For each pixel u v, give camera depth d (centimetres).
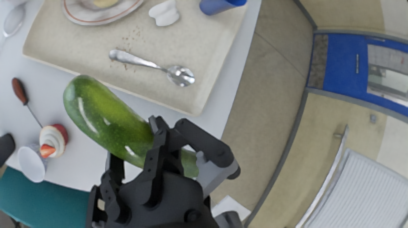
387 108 67.1
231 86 37.5
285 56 144.4
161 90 30.5
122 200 8.9
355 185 96.0
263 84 140.1
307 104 171.9
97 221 8.8
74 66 20.7
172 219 6.6
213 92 35.9
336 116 131.7
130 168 32.4
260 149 165.8
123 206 8.1
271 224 174.7
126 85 26.5
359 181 92.8
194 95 33.9
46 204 22.9
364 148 92.1
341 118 125.1
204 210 6.9
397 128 52.5
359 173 95.6
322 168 137.1
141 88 28.2
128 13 20.9
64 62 19.4
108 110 11.0
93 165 28.2
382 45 60.2
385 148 65.9
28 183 22.2
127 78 26.8
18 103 15.6
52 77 19.3
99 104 10.3
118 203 7.9
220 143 8.7
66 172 25.3
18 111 15.9
